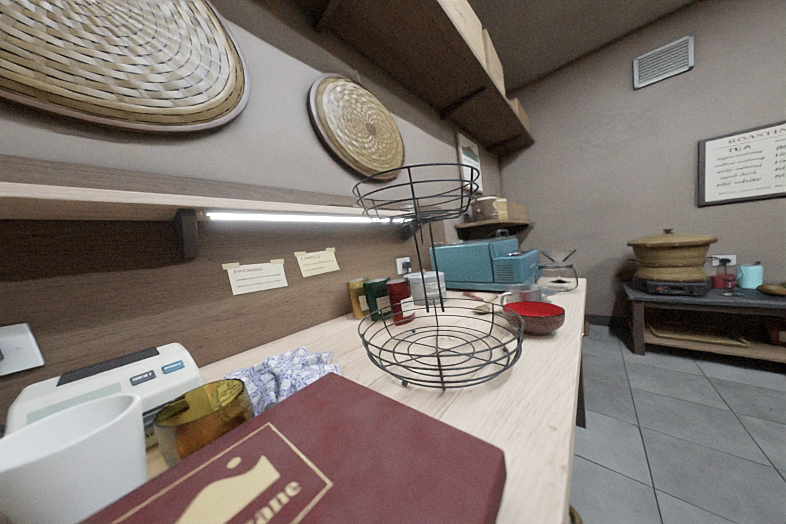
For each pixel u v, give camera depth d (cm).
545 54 156.8
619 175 162.8
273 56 61.6
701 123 136.1
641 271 144.1
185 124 45.5
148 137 43.3
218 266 48.7
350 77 81.7
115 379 26.6
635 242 141.0
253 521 14.4
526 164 197.6
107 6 37.4
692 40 130.8
